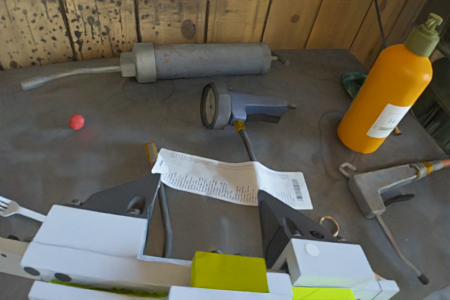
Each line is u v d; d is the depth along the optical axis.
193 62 0.468
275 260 0.144
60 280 0.092
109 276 0.092
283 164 0.409
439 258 0.338
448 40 0.535
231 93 0.435
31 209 0.308
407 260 0.317
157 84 0.490
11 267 0.104
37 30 0.461
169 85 0.493
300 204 0.366
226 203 0.353
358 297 0.132
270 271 0.130
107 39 0.522
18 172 0.337
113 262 0.097
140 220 0.117
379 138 0.415
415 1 0.665
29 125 0.390
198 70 0.480
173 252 0.303
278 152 0.423
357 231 0.352
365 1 0.627
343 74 0.568
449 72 0.592
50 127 0.393
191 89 0.494
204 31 0.581
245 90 0.514
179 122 0.436
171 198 0.347
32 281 0.258
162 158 0.381
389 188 0.390
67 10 0.452
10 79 0.450
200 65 0.474
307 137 0.454
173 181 0.362
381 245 0.342
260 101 0.447
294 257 0.124
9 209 0.299
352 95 0.543
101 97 0.449
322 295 0.118
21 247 0.100
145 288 0.096
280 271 0.132
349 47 0.745
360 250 0.135
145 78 0.456
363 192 0.368
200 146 0.409
